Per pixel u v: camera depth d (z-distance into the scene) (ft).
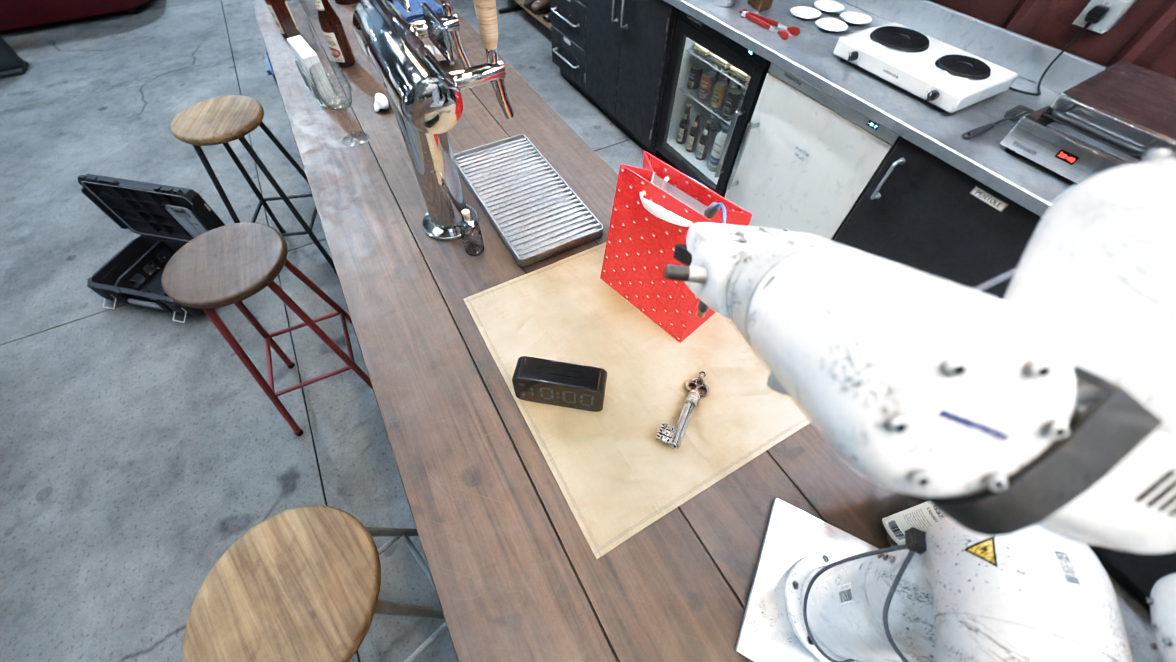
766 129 6.174
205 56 11.770
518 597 1.805
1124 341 0.454
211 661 2.354
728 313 0.922
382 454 5.461
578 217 3.148
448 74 1.996
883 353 0.454
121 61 11.593
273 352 6.328
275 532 2.725
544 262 2.907
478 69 2.131
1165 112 3.559
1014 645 0.895
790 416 2.270
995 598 0.954
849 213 5.630
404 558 4.789
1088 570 0.939
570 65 9.903
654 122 8.295
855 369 0.472
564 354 2.486
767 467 2.118
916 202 4.774
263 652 2.377
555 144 3.703
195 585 4.638
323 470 5.344
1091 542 0.518
